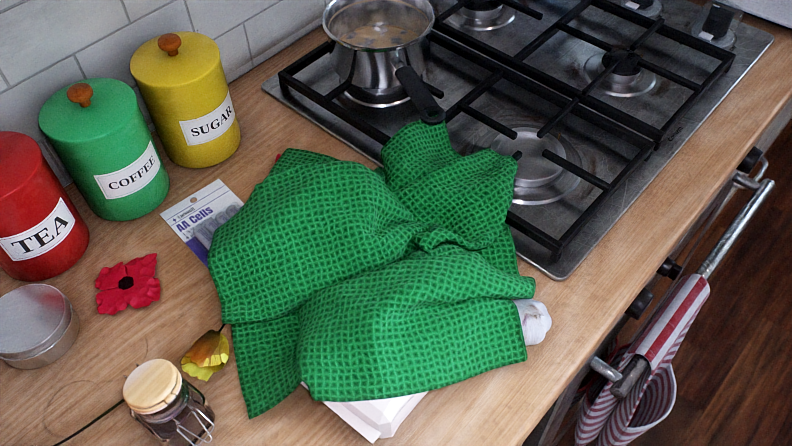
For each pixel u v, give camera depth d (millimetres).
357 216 671
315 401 640
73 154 692
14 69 693
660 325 905
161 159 795
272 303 668
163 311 706
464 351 631
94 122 684
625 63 906
